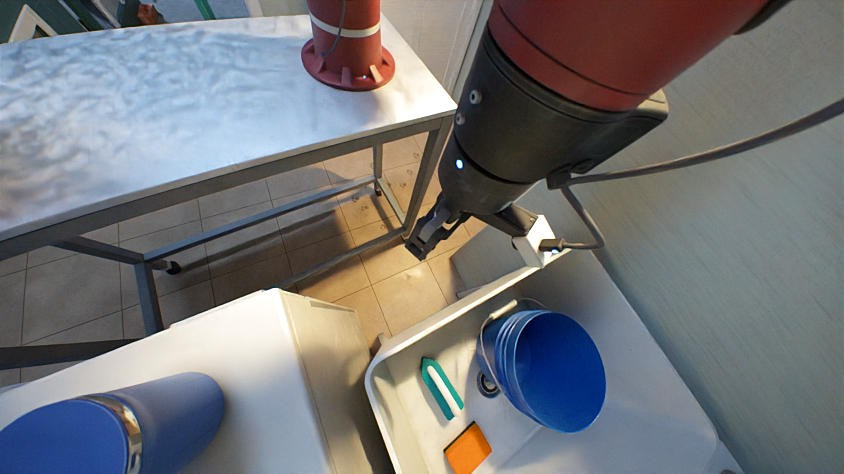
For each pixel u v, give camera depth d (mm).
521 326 479
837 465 293
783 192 273
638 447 444
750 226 308
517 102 88
